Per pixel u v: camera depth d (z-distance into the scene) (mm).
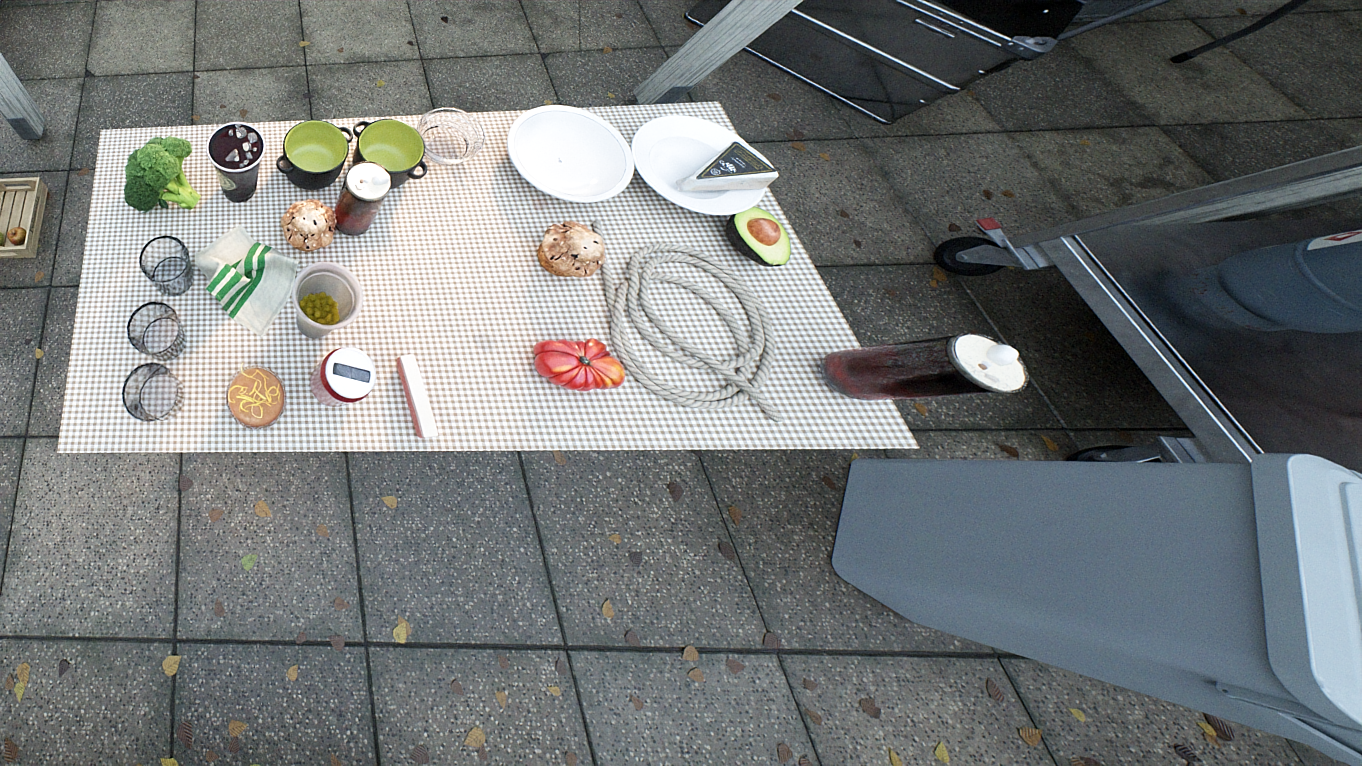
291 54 1950
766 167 705
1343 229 1140
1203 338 1060
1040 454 1197
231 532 1242
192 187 841
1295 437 972
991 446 1211
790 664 1062
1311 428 976
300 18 2042
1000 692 1019
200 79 1924
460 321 708
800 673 1054
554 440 633
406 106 1797
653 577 1144
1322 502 666
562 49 1867
